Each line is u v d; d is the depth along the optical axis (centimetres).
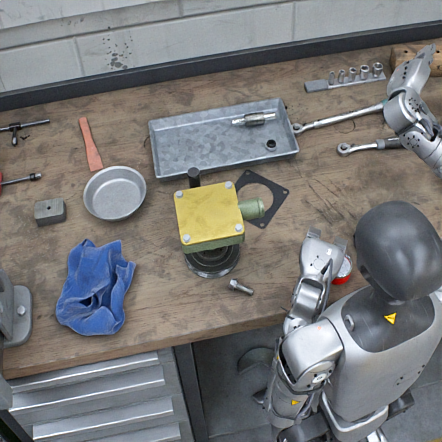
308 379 91.0
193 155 146.0
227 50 162.3
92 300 119.3
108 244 123.8
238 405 183.9
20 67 152.0
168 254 129.3
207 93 159.8
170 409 142.3
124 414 141.8
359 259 85.1
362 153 145.1
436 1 164.0
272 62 166.0
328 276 110.0
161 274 126.4
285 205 136.3
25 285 125.7
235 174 142.3
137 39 153.7
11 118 156.9
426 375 187.4
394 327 89.7
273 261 127.4
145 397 141.5
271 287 123.6
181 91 160.6
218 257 124.8
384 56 167.0
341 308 94.8
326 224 132.7
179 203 120.1
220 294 123.0
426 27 167.7
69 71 156.3
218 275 125.2
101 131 152.6
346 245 116.8
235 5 152.3
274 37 162.3
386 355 91.1
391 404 128.8
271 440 193.7
